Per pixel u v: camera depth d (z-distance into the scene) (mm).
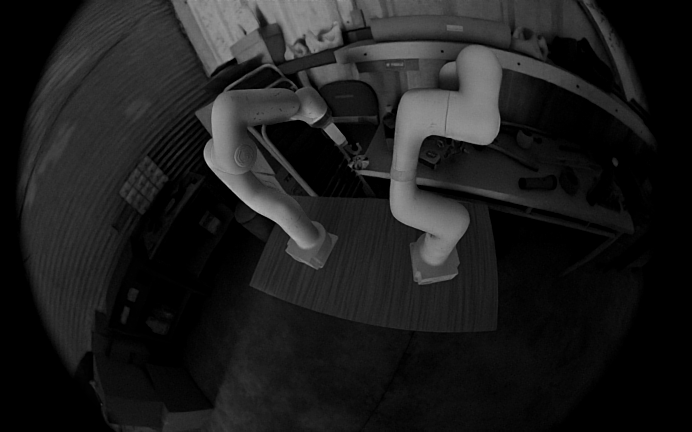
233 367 911
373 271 546
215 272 1554
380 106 1118
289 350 979
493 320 327
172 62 994
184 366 885
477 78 173
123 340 479
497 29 292
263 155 1046
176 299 1191
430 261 437
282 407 677
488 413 302
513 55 315
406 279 499
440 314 403
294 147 1007
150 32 609
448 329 367
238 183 438
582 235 526
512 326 639
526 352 465
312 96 418
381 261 559
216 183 1871
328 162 1212
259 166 1163
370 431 485
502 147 609
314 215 749
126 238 937
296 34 886
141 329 810
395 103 1052
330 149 1229
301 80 1179
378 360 828
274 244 712
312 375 836
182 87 1198
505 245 871
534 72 301
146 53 701
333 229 684
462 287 426
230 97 254
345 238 647
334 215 722
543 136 559
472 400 434
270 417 612
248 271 1475
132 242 899
